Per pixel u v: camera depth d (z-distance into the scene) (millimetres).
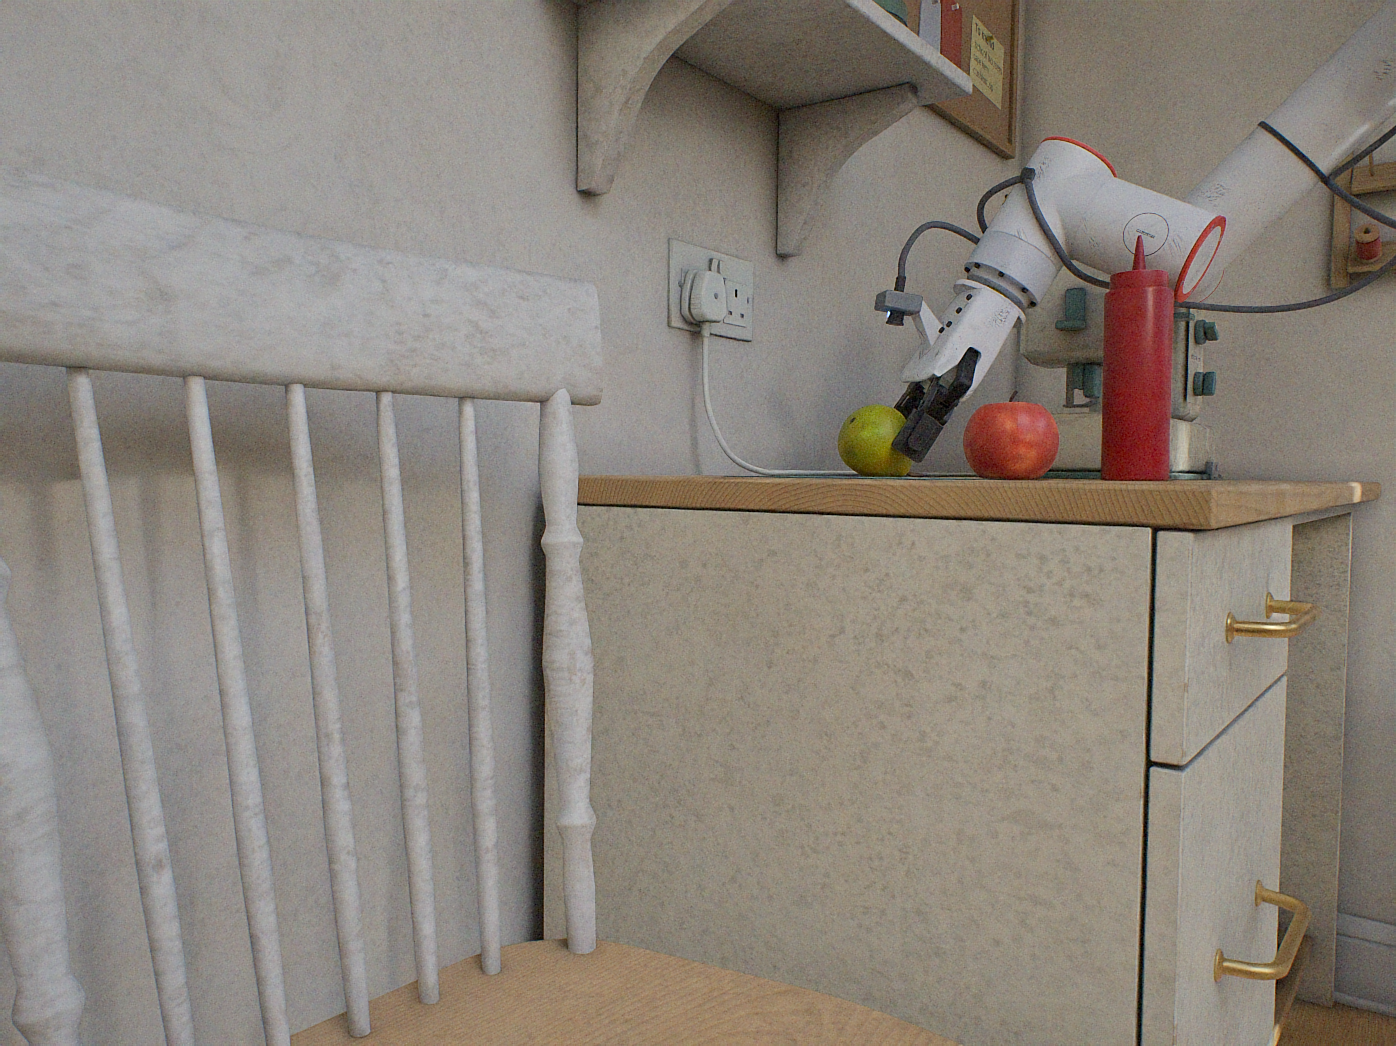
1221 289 1655
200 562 687
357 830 791
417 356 667
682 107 1072
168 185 662
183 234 558
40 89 602
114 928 652
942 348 973
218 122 686
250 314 587
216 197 687
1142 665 621
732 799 795
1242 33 1628
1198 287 1027
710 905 810
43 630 614
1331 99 946
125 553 649
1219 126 1650
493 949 666
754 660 780
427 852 636
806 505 750
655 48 897
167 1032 515
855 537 728
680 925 828
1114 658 630
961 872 691
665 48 903
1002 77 1720
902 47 1026
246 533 712
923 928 707
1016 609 664
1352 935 1566
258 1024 732
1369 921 1561
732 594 789
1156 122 1703
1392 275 1525
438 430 838
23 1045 614
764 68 1084
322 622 604
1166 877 618
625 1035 607
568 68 940
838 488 735
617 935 866
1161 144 1700
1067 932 651
